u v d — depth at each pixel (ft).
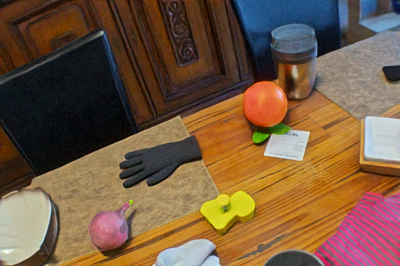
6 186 5.306
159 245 1.730
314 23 3.372
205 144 2.283
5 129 2.841
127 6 4.345
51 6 3.949
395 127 1.769
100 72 2.923
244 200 1.722
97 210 2.039
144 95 5.289
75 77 2.893
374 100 2.170
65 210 2.108
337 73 2.540
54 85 2.869
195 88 5.539
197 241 1.555
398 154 1.655
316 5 3.279
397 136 1.759
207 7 4.784
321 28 3.419
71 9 4.092
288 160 1.968
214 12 4.857
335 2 3.303
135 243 1.776
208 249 1.483
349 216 1.540
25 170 5.260
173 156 2.156
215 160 2.135
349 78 2.448
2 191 5.364
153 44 4.869
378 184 1.642
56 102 2.935
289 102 2.408
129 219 1.919
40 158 3.095
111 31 4.477
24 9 3.827
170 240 1.739
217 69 5.532
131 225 1.879
